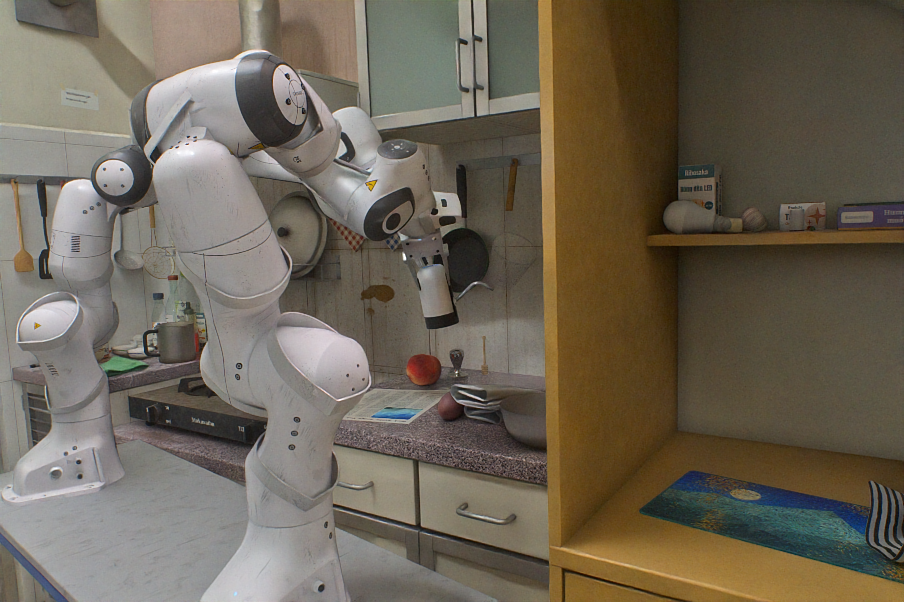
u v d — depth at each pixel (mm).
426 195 1196
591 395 955
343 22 2104
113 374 2040
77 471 1356
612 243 1007
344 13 2098
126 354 2382
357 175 1163
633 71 1062
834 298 1181
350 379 791
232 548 1088
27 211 2261
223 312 774
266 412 873
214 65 759
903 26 1084
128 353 2299
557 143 832
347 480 1447
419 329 2060
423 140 1834
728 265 1271
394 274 2090
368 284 2152
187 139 747
